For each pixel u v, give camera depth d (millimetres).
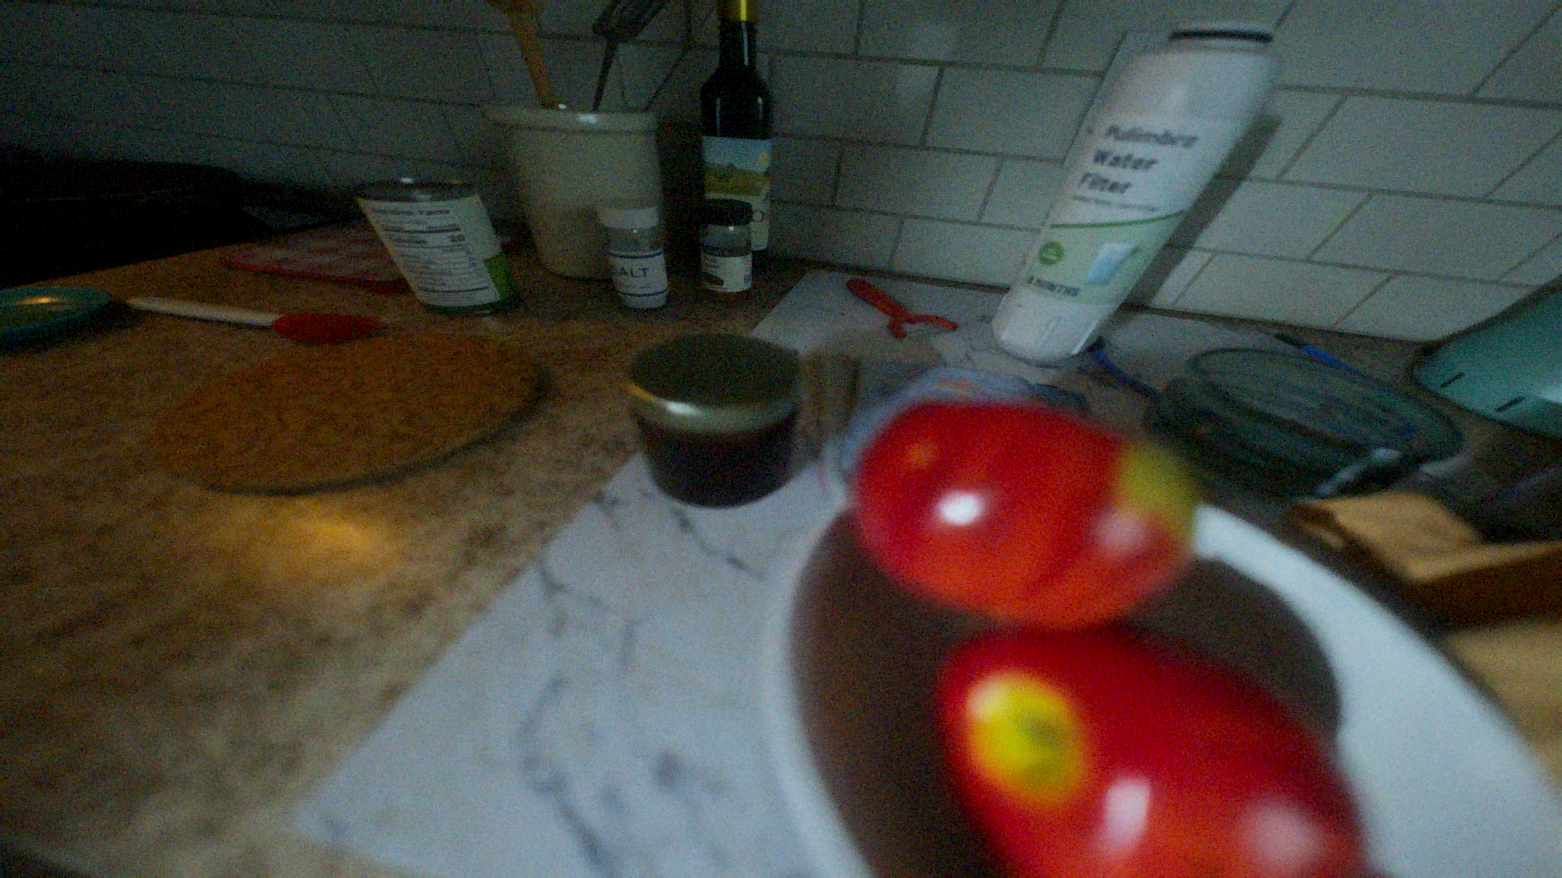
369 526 213
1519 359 345
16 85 652
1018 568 92
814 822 83
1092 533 88
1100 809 82
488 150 564
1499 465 312
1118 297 332
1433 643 135
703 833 132
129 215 479
